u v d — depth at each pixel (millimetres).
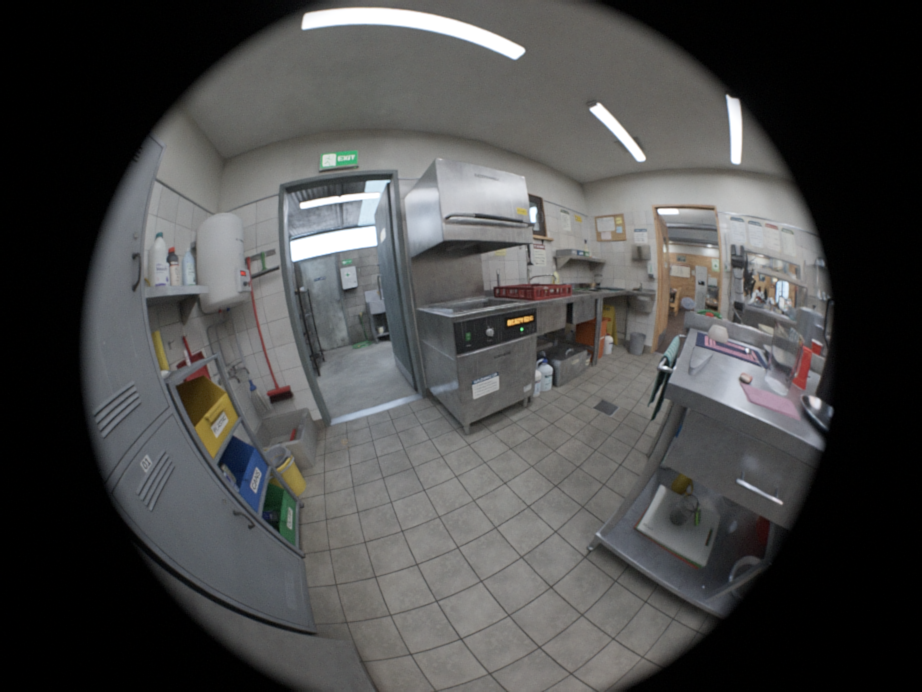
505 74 578
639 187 1645
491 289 2055
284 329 1298
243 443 615
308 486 993
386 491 1026
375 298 4313
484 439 1407
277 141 746
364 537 728
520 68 495
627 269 2327
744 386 173
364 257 3985
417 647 228
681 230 3204
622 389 1671
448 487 1049
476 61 466
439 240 1045
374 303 3875
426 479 1113
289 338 1333
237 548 216
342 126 942
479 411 1400
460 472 1149
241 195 789
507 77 607
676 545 270
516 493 956
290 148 847
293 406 1444
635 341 2279
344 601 379
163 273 252
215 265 633
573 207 2390
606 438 1178
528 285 2057
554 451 1193
